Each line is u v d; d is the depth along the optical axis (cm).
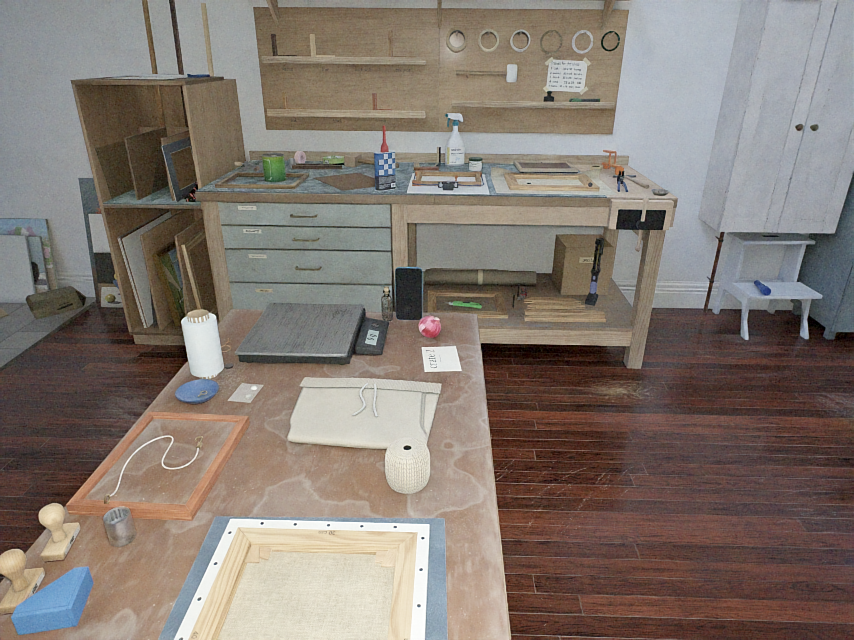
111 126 280.5
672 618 162.2
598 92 308.7
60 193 341.8
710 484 212.6
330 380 127.9
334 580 80.3
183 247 287.5
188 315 124.8
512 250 348.4
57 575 81.5
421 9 294.8
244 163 304.7
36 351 300.6
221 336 149.2
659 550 184.3
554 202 252.9
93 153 266.7
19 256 349.3
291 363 136.8
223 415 113.8
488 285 330.7
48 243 350.6
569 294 319.0
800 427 245.3
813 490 210.1
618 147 321.9
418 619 73.0
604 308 302.5
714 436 239.1
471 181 265.7
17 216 348.4
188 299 296.7
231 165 306.5
